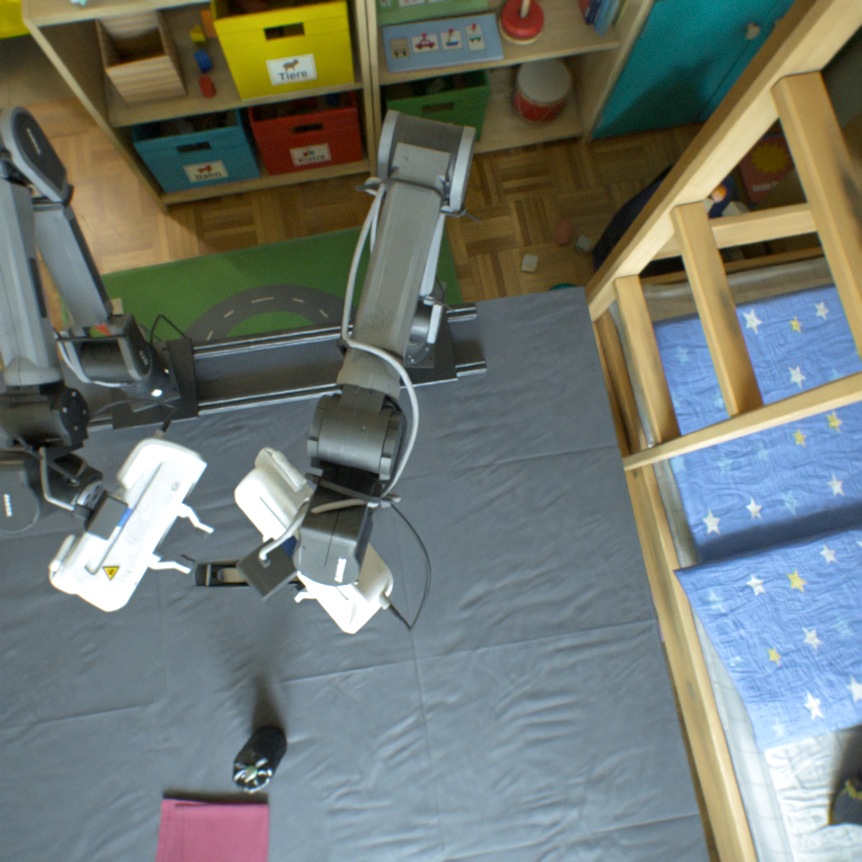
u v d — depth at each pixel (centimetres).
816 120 60.3
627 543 89.5
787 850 105.3
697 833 82.6
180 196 168.9
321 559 46.0
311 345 94.3
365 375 45.5
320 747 83.8
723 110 76.6
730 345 81.2
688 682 120.7
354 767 83.5
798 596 107.3
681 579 108.4
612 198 177.3
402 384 90.7
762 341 118.8
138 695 84.7
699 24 139.6
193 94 140.8
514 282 172.0
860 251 57.8
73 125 178.8
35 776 82.6
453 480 90.8
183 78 140.7
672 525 120.5
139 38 137.8
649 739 84.7
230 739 83.8
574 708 85.3
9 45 183.3
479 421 92.5
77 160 176.8
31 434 59.9
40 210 60.9
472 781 83.4
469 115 160.5
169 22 144.2
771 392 117.0
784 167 177.0
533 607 87.7
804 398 65.9
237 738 83.9
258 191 175.9
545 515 90.1
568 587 88.3
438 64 142.1
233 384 93.0
